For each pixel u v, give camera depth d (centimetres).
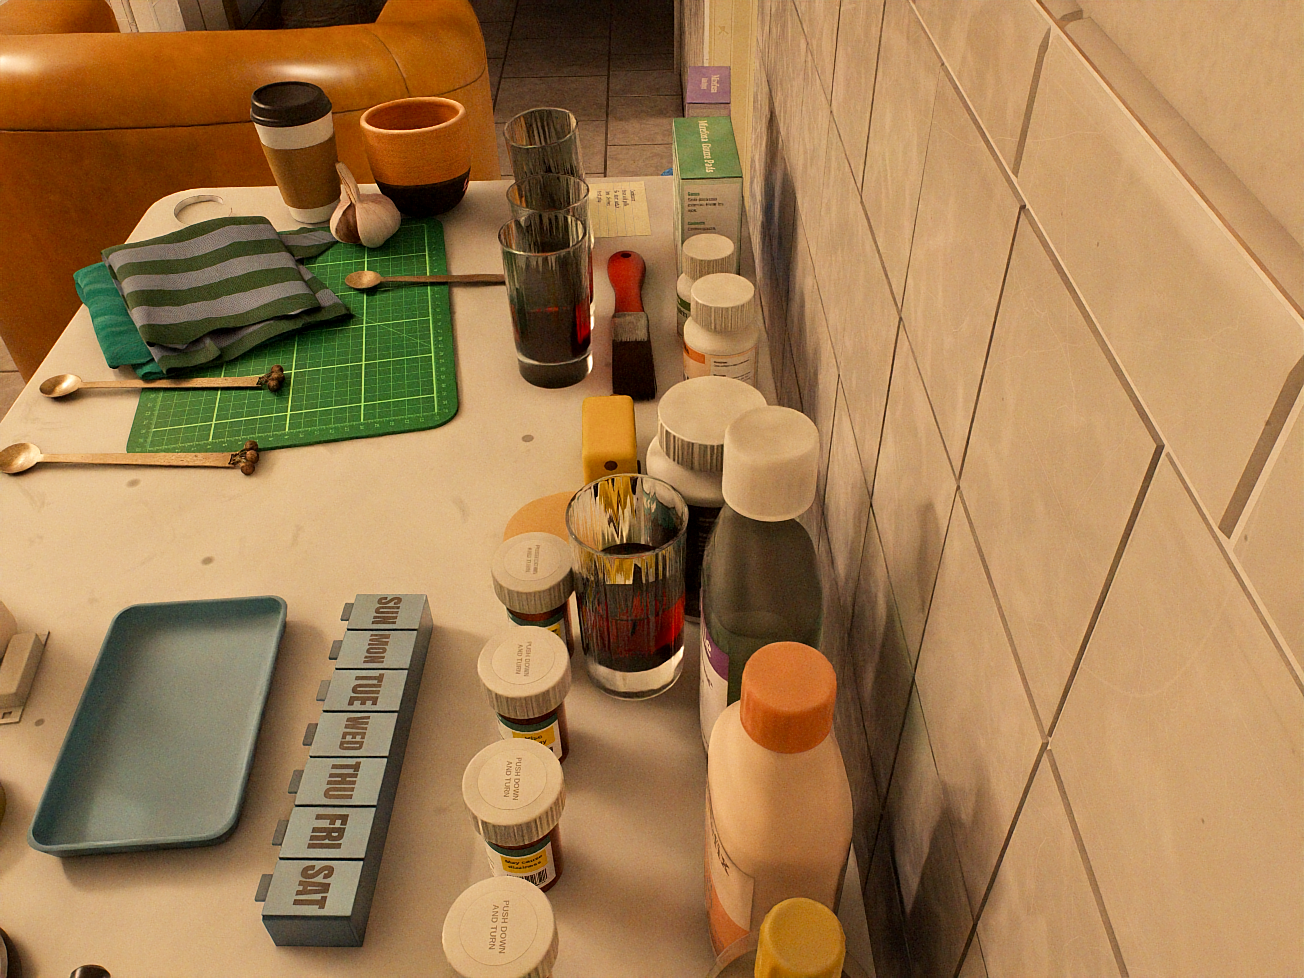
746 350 69.7
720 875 40.0
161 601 61.8
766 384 76.0
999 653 34.3
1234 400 20.1
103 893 48.7
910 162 44.4
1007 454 33.1
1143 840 24.6
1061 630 29.1
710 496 53.1
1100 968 27.0
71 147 132.9
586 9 352.7
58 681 57.7
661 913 47.4
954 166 38.0
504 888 41.0
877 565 52.8
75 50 129.1
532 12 351.7
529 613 53.5
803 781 36.7
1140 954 24.9
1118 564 25.9
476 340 80.8
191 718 55.3
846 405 60.4
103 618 60.9
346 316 82.8
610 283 86.4
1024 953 32.7
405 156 88.6
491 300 84.9
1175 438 22.5
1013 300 32.2
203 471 70.2
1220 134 22.2
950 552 39.7
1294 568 18.4
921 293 43.0
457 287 86.4
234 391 76.1
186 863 49.7
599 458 64.6
